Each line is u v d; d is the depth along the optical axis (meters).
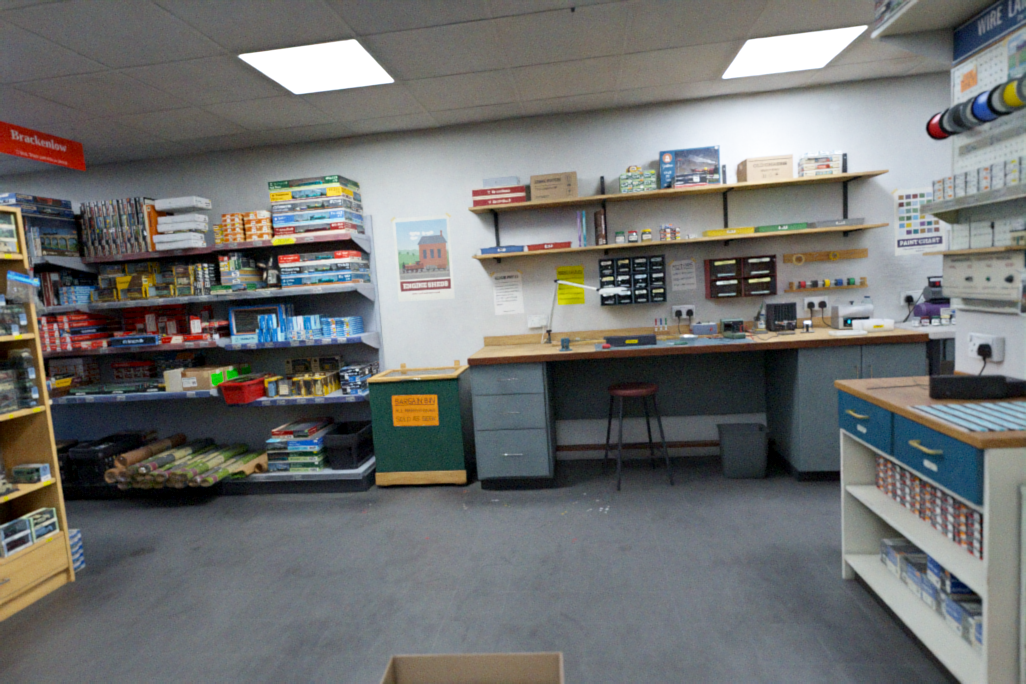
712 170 3.859
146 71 2.835
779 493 3.375
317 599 2.556
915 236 3.836
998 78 1.949
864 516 2.377
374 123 3.963
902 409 1.853
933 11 1.998
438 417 3.845
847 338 3.326
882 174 3.824
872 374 3.318
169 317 4.361
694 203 3.995
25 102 3.126
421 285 4.301
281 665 2.111
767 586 2.403
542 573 2.643
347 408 4.449
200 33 2.474
